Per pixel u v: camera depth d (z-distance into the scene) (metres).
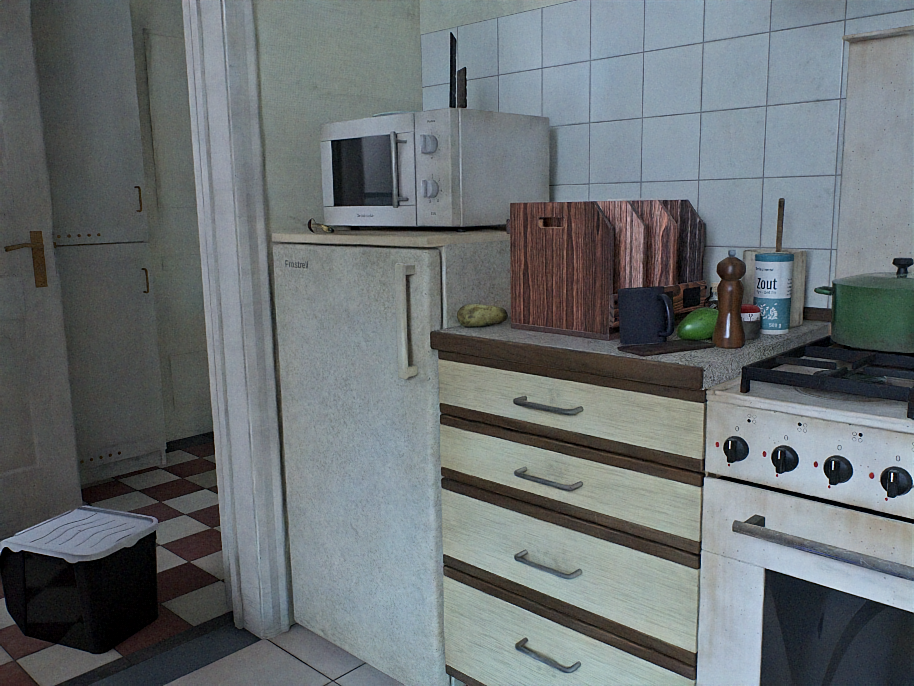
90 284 3.335
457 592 1.730
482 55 2.220
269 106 2.027
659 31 1.853
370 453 1.836
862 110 1.535
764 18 1.688
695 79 1.810
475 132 1.786
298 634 2.202
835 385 1.154
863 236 1.565
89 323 3.349
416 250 1.646
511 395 1.546
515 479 1.569
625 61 1.923
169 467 3.642
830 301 1.675
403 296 1.630
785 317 1.527
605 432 1.407
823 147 1.643
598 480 1.432
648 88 1.892
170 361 3.972
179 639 2.188
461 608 1.728
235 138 1.955
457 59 2.285
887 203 1.527
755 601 1.243
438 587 1.758
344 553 1.960
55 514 2.920
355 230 2.078
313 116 2.126
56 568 2.115
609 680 1.477
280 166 2.069
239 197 1.980
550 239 1.559
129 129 3.389
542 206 1.563
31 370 2.809
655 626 1.391
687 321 1.468
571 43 2.019
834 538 1.146
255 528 2.128
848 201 1.574
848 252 1.587
